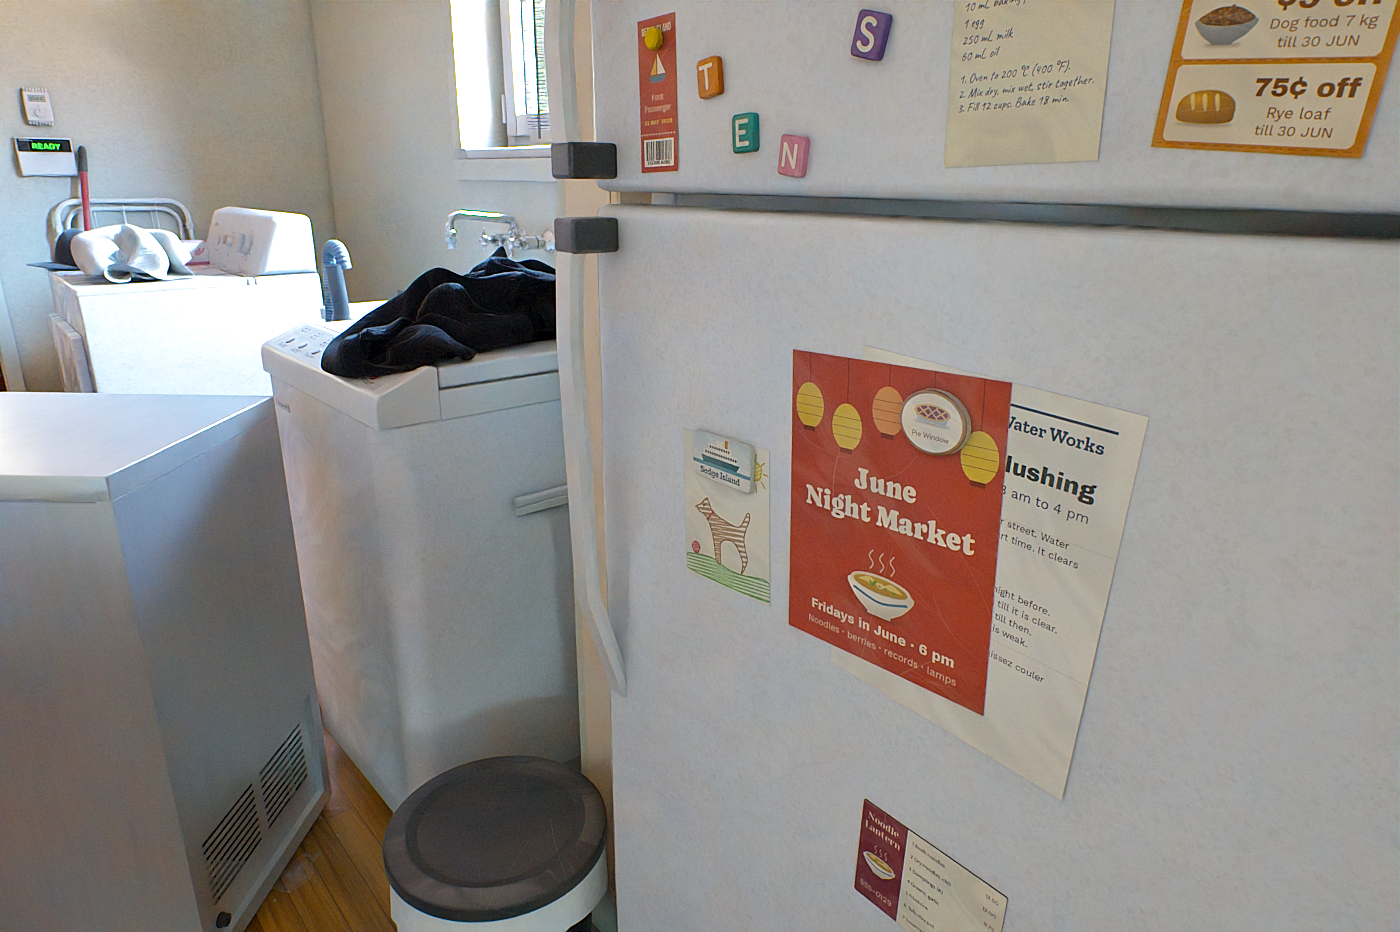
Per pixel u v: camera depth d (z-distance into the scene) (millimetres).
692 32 752
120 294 2280
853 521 718
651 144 821
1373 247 429
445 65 2708
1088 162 521
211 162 3366
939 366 627
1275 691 499
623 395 937
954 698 673
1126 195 510
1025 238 561
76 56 3035
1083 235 534
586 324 1184
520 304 1586
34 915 1352
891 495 683
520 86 2672
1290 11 432
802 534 767
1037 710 620
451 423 1388
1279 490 477
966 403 615
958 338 611
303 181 3588
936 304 620
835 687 775
